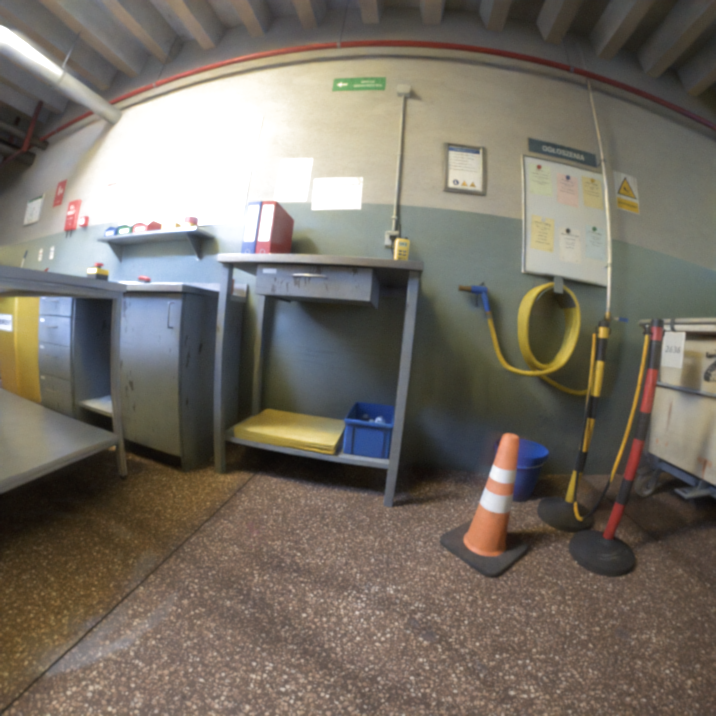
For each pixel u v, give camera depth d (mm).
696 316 1362
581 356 1515
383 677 460
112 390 1046
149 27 1333
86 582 518
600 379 1051
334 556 890
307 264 1218
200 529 908
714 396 769
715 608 409
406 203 1595
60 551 575
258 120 1665
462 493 1378
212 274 1775
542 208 1479
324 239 1669
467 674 455
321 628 594
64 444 844
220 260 1233
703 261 1321
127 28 1374
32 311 1520
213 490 1181
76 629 375
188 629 504
